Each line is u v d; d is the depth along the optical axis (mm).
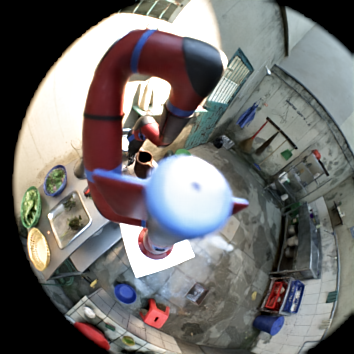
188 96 189
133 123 787
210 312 839
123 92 135
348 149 1236
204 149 2536
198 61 109
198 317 750
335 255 882
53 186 252
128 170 675
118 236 815
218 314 843
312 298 646
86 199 429
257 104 2179
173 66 113
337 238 1064
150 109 714
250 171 3004
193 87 160
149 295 737
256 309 1004
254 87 1883
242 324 780
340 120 1197
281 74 1422
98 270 605
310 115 1582
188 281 1023
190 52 94
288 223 2277
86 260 496
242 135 2836
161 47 77
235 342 508
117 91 116
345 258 637
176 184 86
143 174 634
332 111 1249
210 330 643
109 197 133
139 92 586
